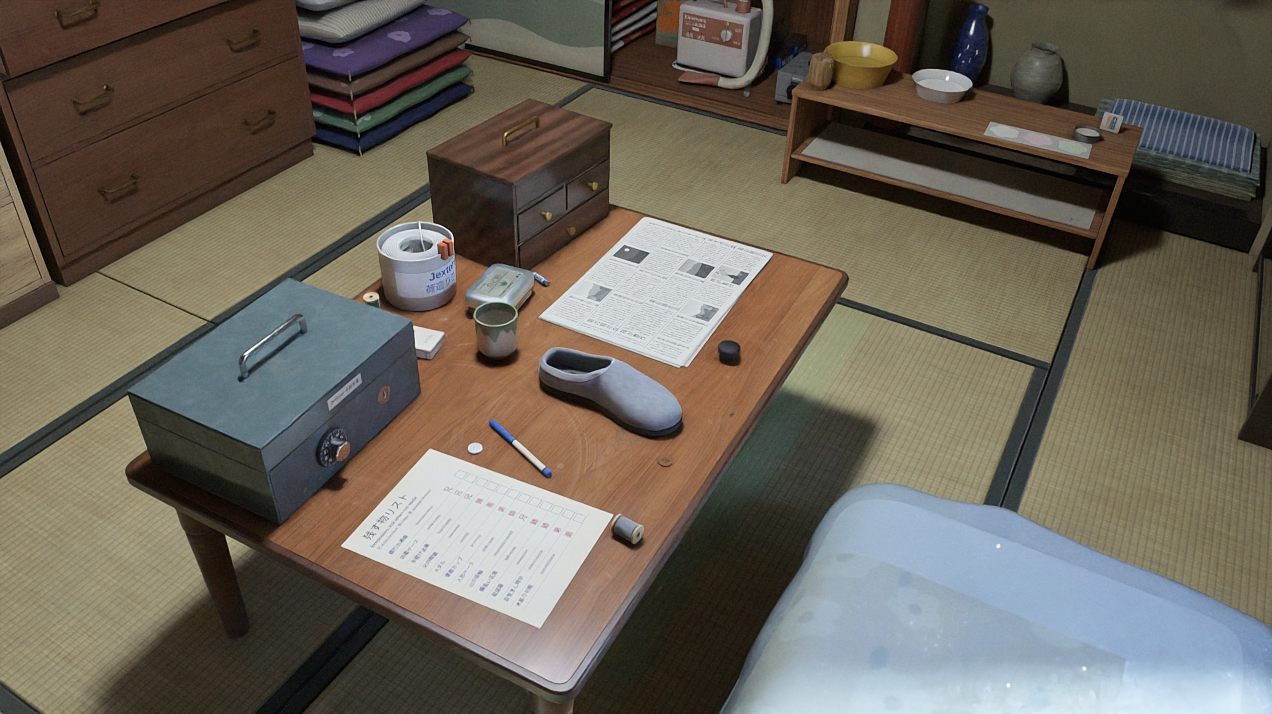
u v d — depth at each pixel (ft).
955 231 9.425
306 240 8.958
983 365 7.748
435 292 5.764
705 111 12.471
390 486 4.661
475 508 4.563
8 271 7.669
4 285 7.676
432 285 5.724
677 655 5.527
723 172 10.259
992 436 7.078
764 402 5.239
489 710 5.215
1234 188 9.495
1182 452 6.991
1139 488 6.687
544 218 6.112
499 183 5.774
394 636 5.571
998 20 11.251
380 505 4.559
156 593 5.750
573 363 5.323
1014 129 8.902
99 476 6.498
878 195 9.959
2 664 5.321
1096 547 6.248
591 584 4.231
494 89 11.836
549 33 12.071
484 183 5.846
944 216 9.654
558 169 6.066
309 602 5.740
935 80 9.655
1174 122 10.236
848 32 10.304
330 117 10.260
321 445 4.519
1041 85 10.807
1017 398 7.431
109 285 8.297
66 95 7.631
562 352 5.282
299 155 10.148
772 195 9.889
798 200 9.822
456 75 11.264
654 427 4.940
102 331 7.777
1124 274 8.900
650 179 10.087
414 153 10.416
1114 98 11.054
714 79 11.865
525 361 5.455
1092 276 8.852
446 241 5.644
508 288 5.752
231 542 6.084
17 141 7.407
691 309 5.879
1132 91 10.919
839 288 6.137
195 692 5.236
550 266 6.238
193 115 8.757
